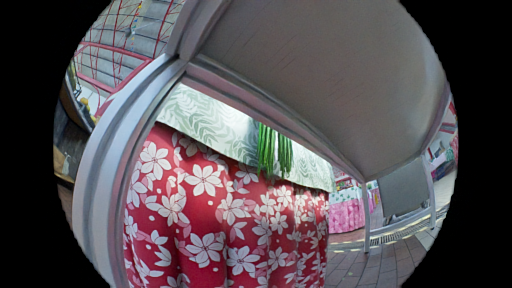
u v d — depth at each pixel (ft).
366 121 0.945
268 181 1.337
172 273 0.384
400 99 0.584
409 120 0.734
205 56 0.579
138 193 0.540
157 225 0.518
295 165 1.668
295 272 0.787
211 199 0.850
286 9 0.347
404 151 1.398
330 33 0.411
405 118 0.738
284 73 0.696
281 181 1.421
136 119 0.263
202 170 0.927
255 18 0.408
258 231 0.889
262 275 0.631
